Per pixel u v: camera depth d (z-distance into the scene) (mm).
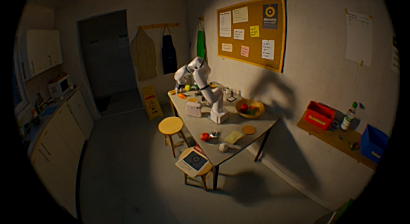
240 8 1024
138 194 698
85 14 1174
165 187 858
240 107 1062
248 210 571
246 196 733
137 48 1842
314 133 420
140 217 433
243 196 739
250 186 838
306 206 338
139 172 980
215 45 1581
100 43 2423
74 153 658
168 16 2046
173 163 1182
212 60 1731
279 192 664
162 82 2384
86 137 1137
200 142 729
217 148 675
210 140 744
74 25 1096
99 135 1386
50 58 668
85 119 1299
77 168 552
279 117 897
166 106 2426
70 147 633
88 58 2309
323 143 497
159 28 2036
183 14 2179
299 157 685
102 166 873
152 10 1855
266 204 582
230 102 1197
